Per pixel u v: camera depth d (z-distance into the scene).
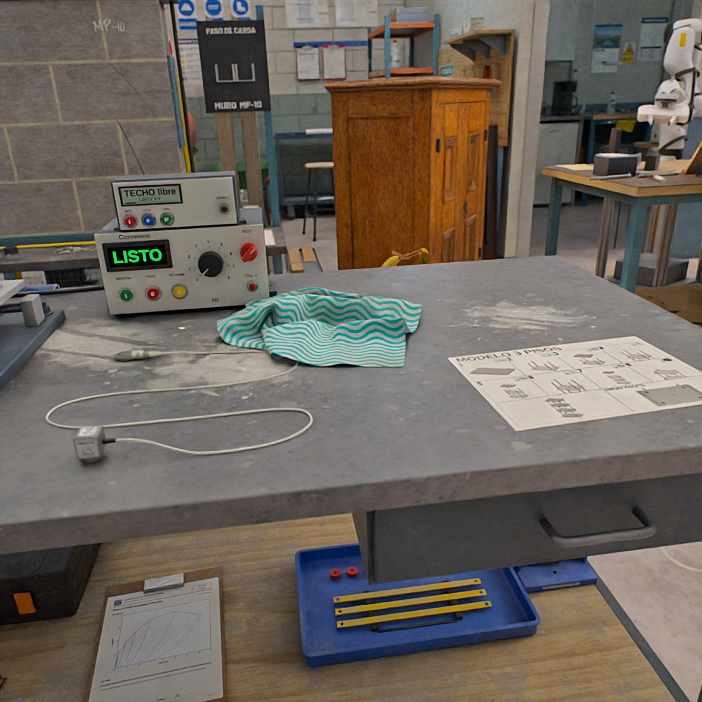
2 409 0.747
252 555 1.298
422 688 0.991
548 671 1.013
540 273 1.238
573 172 2.498
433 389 0.759
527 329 0.943
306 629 1.104
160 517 0.559
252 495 0.566
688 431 0.645
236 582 1.226
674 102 2.602
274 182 2.495
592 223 5.517
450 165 2.664
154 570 1.266
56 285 2.112
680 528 0.699
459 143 2.701
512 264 1.313
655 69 6.576
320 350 0.886
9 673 1.044
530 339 0.904
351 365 0.836
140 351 0.878
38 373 0.847
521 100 3.676
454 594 1.159
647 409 0.691
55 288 2.117
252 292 1.075
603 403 0.708
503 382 0.769
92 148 2.246
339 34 6.084
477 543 0.664
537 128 3.749
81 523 0.550
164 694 0.992
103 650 1.077
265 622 1.129
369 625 1.109
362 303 0.963
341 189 2.647
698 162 2.224
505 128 3.747
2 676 1.039
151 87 2.197
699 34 2.745
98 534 0.557
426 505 0.635
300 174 6.548
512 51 3.581
